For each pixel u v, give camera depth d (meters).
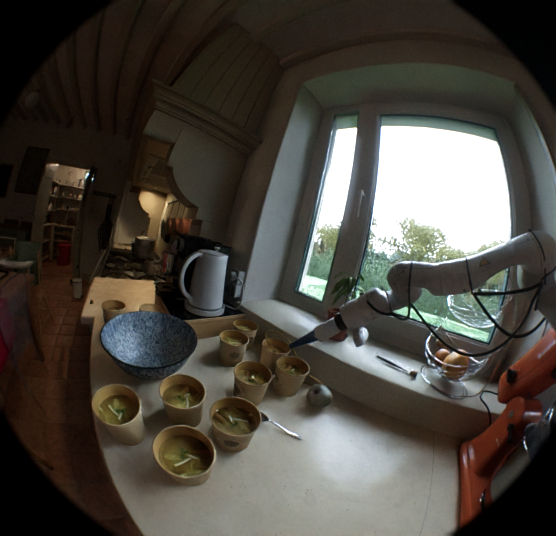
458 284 0.218
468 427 0.169
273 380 0.491
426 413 0.283
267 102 0.873
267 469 0.189
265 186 0.798
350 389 0.450
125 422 0.140
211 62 0.491
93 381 0.201
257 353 0.626
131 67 0.519
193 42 0.475
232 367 0.504
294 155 0.859
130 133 1.810
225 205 0.907
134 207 2.043
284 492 0.139
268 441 0.263
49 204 1.311
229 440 0.202
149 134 0.489
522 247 0.098
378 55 0.393
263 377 0.414
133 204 2.016
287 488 0.149
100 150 1.595
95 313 0.432
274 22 0.372
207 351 0.545
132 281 0.882
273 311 0.804
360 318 0.375
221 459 0.190
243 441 0.211
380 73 0.465
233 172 0.880
